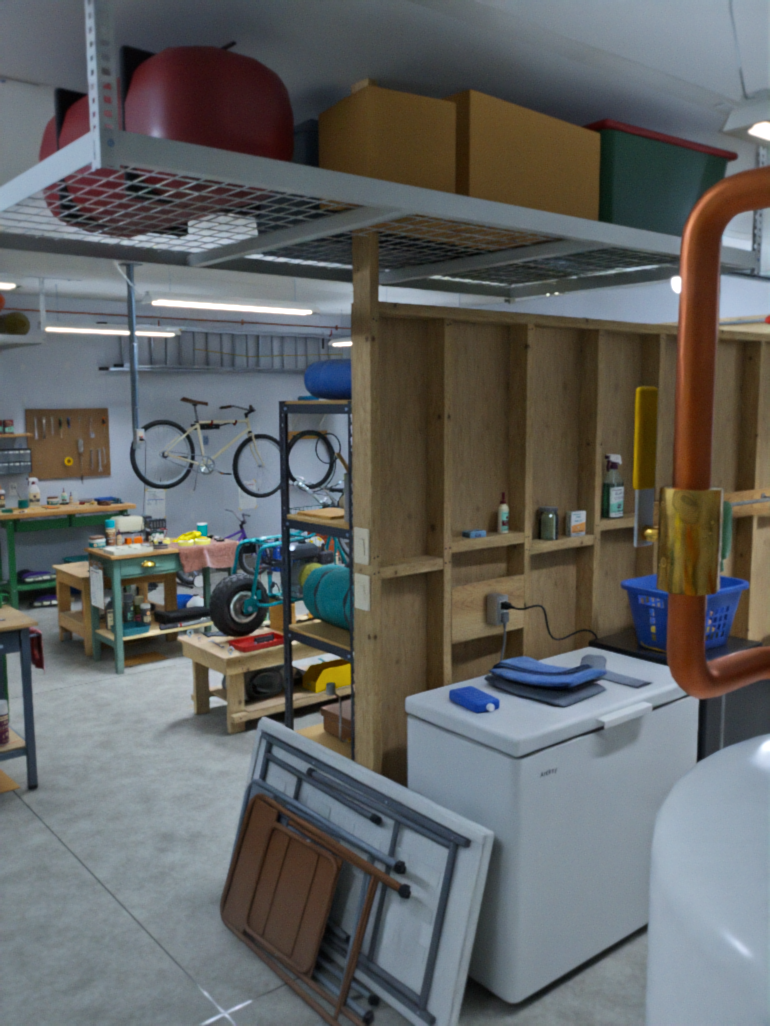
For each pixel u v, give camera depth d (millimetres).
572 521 3536
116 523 6682
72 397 8422
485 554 3330
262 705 5002
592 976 2823
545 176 2599
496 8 2225
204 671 5208
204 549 6220
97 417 8564
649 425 537
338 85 2760
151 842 3700
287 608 3350
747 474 4354
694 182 3082
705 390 503
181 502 9224
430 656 3175
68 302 8316
